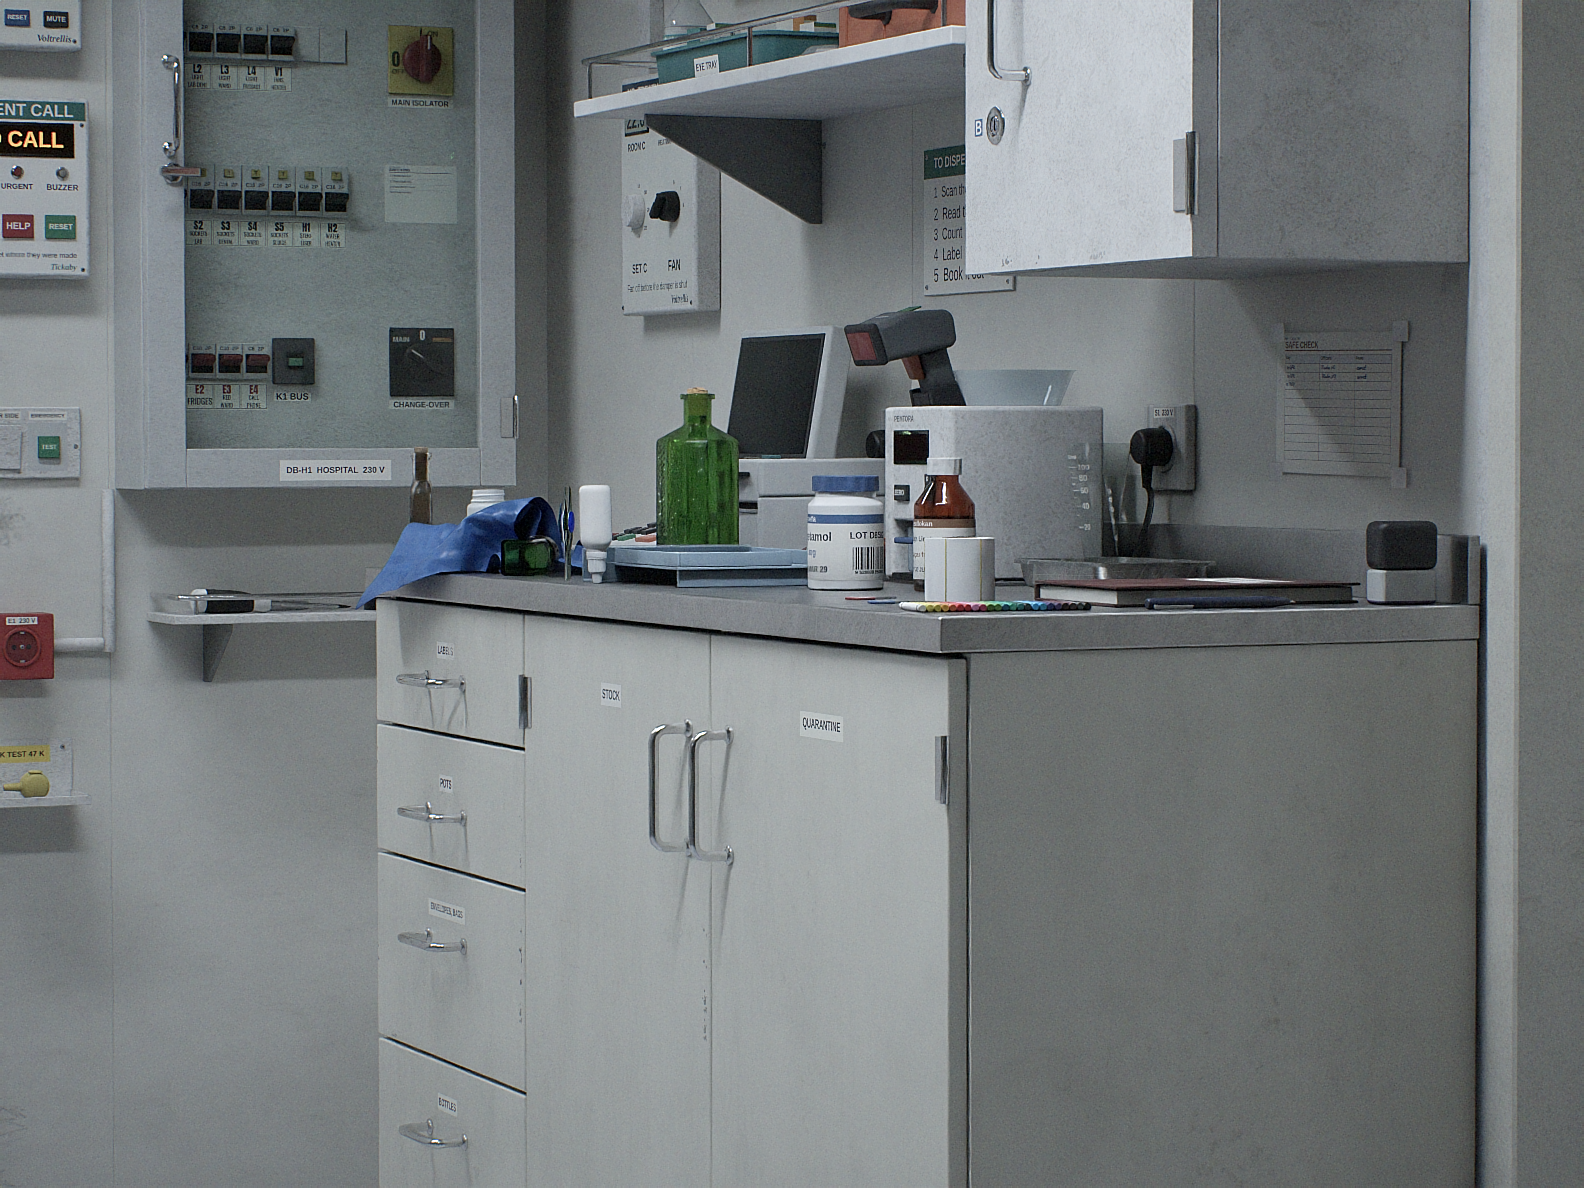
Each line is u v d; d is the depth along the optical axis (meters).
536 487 5.573
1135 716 3.405
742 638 3.710
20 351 5.273
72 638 5.298
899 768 3.420
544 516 4.438
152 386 5.193
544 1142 4.183
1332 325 3.766
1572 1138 3.528
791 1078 3.627
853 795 3.502
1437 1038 3.539
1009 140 3.745
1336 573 3.726
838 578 3.881
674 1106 3.871
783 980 3.639
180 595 5.241
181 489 5.235
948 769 3.336
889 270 4.607
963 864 3.347
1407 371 3.655
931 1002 3.372
